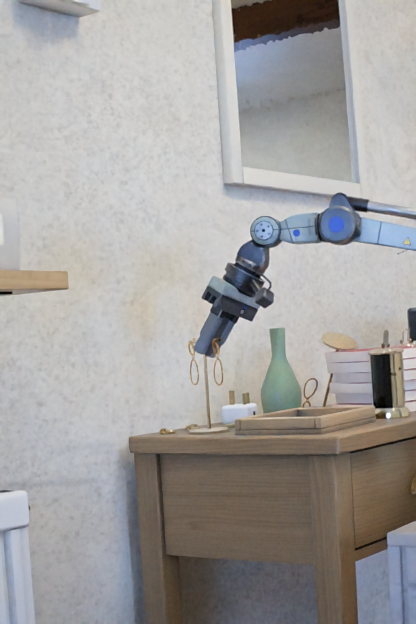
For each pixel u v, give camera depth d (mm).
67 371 1588
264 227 1573
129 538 1668
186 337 1804
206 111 1882
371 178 2318
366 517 1518
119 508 1655
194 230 1837
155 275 1753
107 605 1621
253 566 1911
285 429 1521
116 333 1674
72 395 1593
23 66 1553
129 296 1702
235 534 1562
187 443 1585
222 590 1839
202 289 1844
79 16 1641
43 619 1519
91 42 1666
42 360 1551
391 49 2432
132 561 1670
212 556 1586
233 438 1539
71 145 1621
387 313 2336
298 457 1499
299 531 1501
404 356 1780
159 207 1770
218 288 1576
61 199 1599
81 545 1588
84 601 1585
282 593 1976
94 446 1622
